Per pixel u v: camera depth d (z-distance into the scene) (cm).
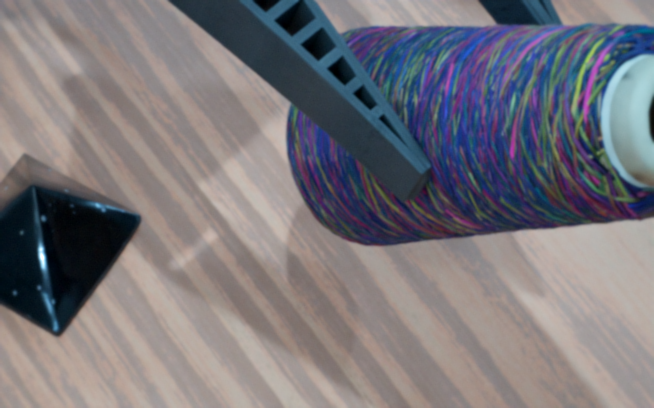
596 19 73.9
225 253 67.7
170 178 69.5
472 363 65.3
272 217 68.6
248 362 65.2
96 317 66.2
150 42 73.0
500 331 66.0
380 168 54.6
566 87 47.9
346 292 66.8
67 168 69.7
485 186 52.1
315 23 54.1
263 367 65.1
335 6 74.1
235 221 68.5
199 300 66.6
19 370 65.0
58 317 65.5
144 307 66.4
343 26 73.5
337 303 66.6
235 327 66.0
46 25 73.4
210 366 65.1
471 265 67.5
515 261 67.6
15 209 65.8
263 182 69.4
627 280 67.2
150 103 71.4
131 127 70.7
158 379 64.8
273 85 55.2
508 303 66.7
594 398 64.6
